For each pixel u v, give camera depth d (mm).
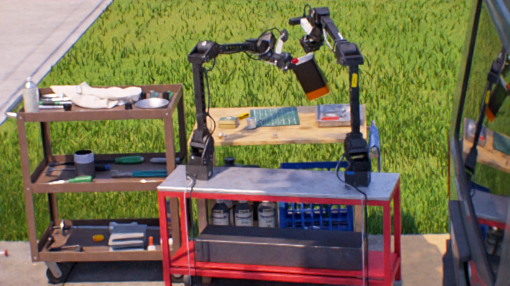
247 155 7555
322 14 5558
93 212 6788
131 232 5910
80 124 8335
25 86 5607
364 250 5388
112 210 6797
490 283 2844
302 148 7616
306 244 5360
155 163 6024
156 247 5902
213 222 5775
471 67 3805
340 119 5815
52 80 9539
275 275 5366
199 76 5353
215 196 5329
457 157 3692
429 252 6030
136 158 6031
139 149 7746
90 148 7795
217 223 5762
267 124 5800
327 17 5533
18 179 7396
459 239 3268
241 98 8809
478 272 3014
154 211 6628
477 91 4060
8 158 7796
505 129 4020
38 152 7812
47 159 6108
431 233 6271
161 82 9323
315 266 5364
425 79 8996
